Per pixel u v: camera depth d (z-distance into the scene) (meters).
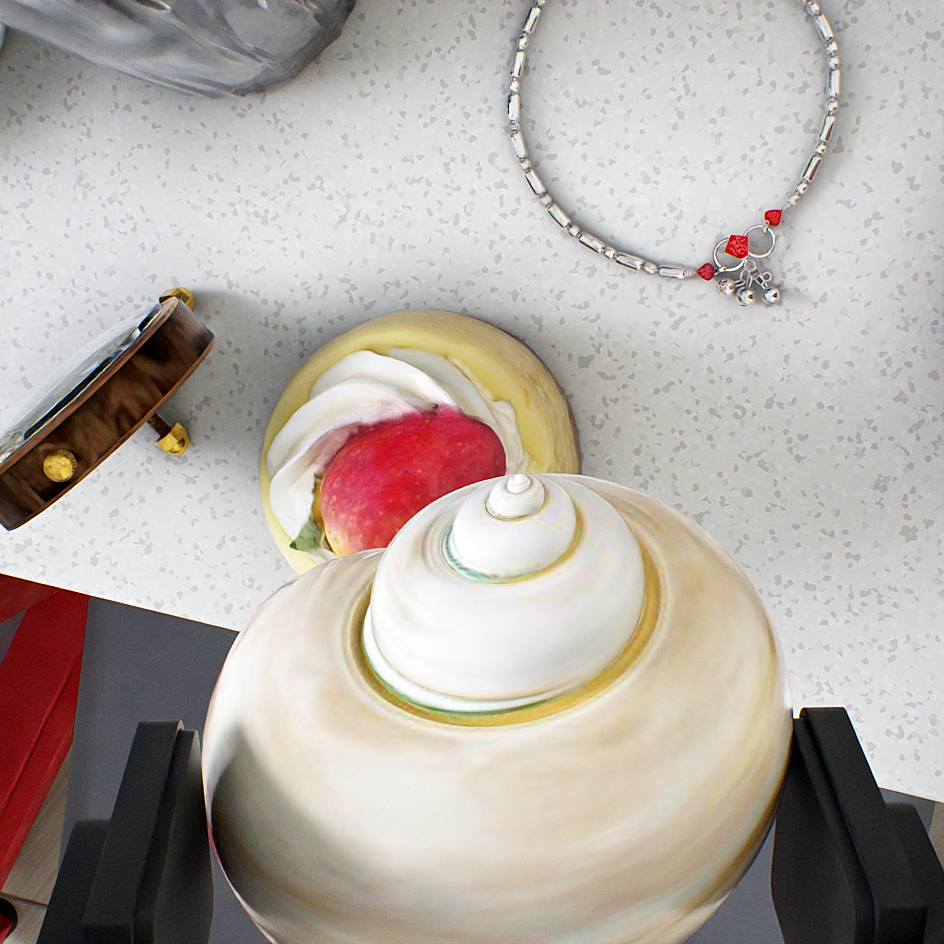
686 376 0.403
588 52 0.395
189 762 0.195
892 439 0.398
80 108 0.416
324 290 0.413
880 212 0.390
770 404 0.401
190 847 0.195
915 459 0.397
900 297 0.392
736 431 0.403
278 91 0.408
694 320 0.400
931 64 0.383
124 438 0.357
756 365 0.400
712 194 0.395
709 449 0.405
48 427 0.354
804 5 0.386
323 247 0.412
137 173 0.416
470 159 0.403
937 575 0.401
